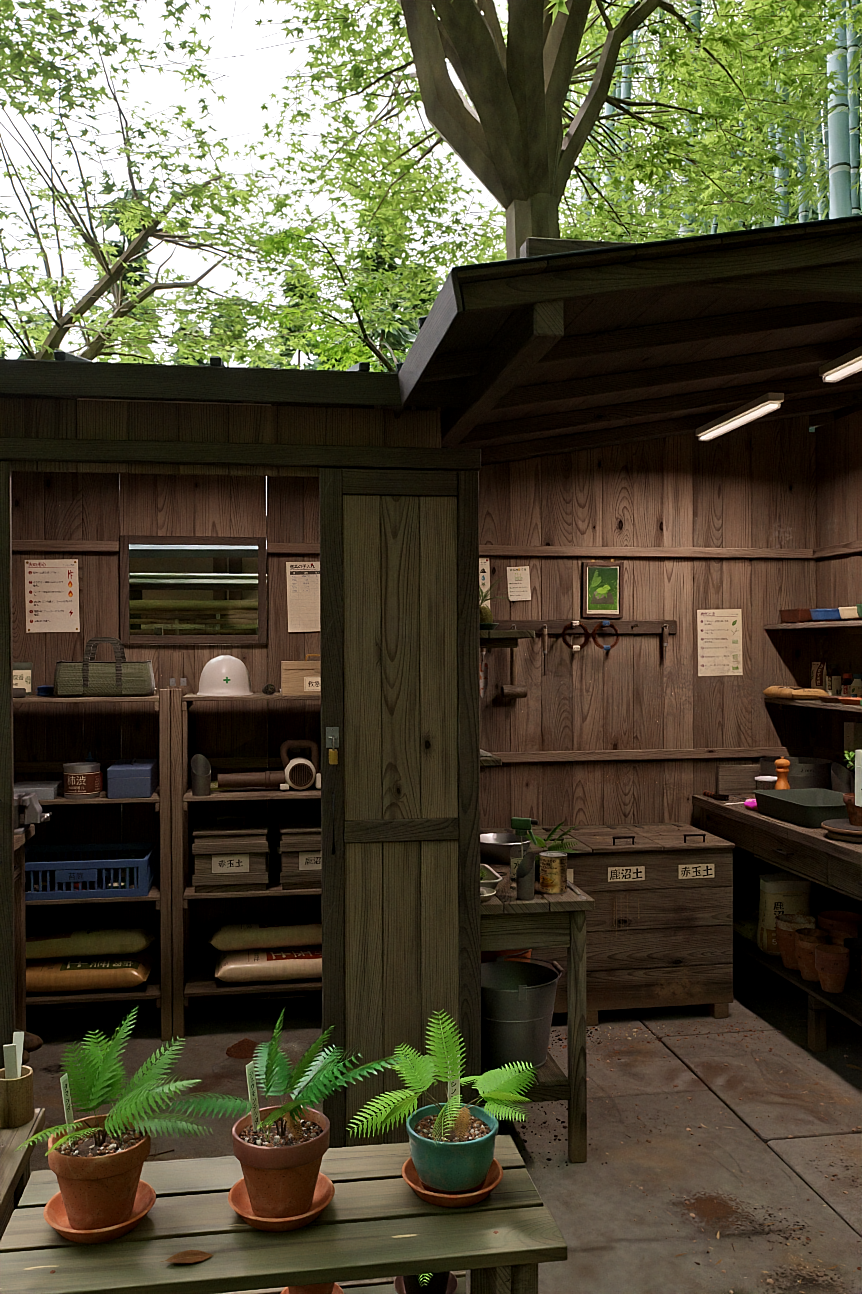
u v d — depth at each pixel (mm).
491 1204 1325
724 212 7137
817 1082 3567
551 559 4620
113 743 4346
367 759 2875
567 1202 2806
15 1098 1629
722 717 4749
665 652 4643
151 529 4362
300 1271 1186
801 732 4804
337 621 2851
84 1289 1152
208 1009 4320
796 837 3775
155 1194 1307
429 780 2901
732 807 4322
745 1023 4132
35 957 4010
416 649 2893
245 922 4434
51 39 5905
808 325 2686
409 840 2887
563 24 5058
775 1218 2723
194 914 4401
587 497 4642
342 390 2726
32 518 4290
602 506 4656
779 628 4627
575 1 5047
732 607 4748
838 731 4630
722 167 5835
